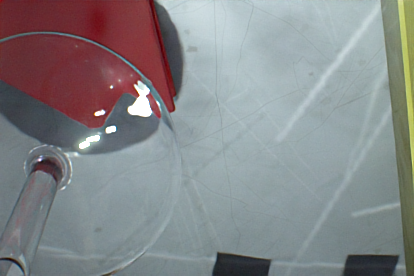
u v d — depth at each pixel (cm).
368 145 24.9
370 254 27.3
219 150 24.0
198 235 25.5
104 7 19.7
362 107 24.1
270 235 26.0
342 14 22.4
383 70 23.6
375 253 27.3
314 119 24.0
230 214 25.3
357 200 25.9
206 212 25.1
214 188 24.7
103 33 20.1
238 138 23.9
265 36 22.4
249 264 26.5
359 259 27.3
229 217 25.4
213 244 25.8
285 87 23.3
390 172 25.6
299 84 23.3
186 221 25.2
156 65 20.8
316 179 25.2
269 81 23.1
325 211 25.9
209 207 25.0
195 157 24.0
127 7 19.8
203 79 22.7
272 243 26.2
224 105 23.2
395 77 22.4
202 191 24.7
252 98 23.3
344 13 22.4
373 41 23.0
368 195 25.9
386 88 23.9
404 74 20.8
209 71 22.6
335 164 25.0
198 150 23.9
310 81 23.3
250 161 24.4
